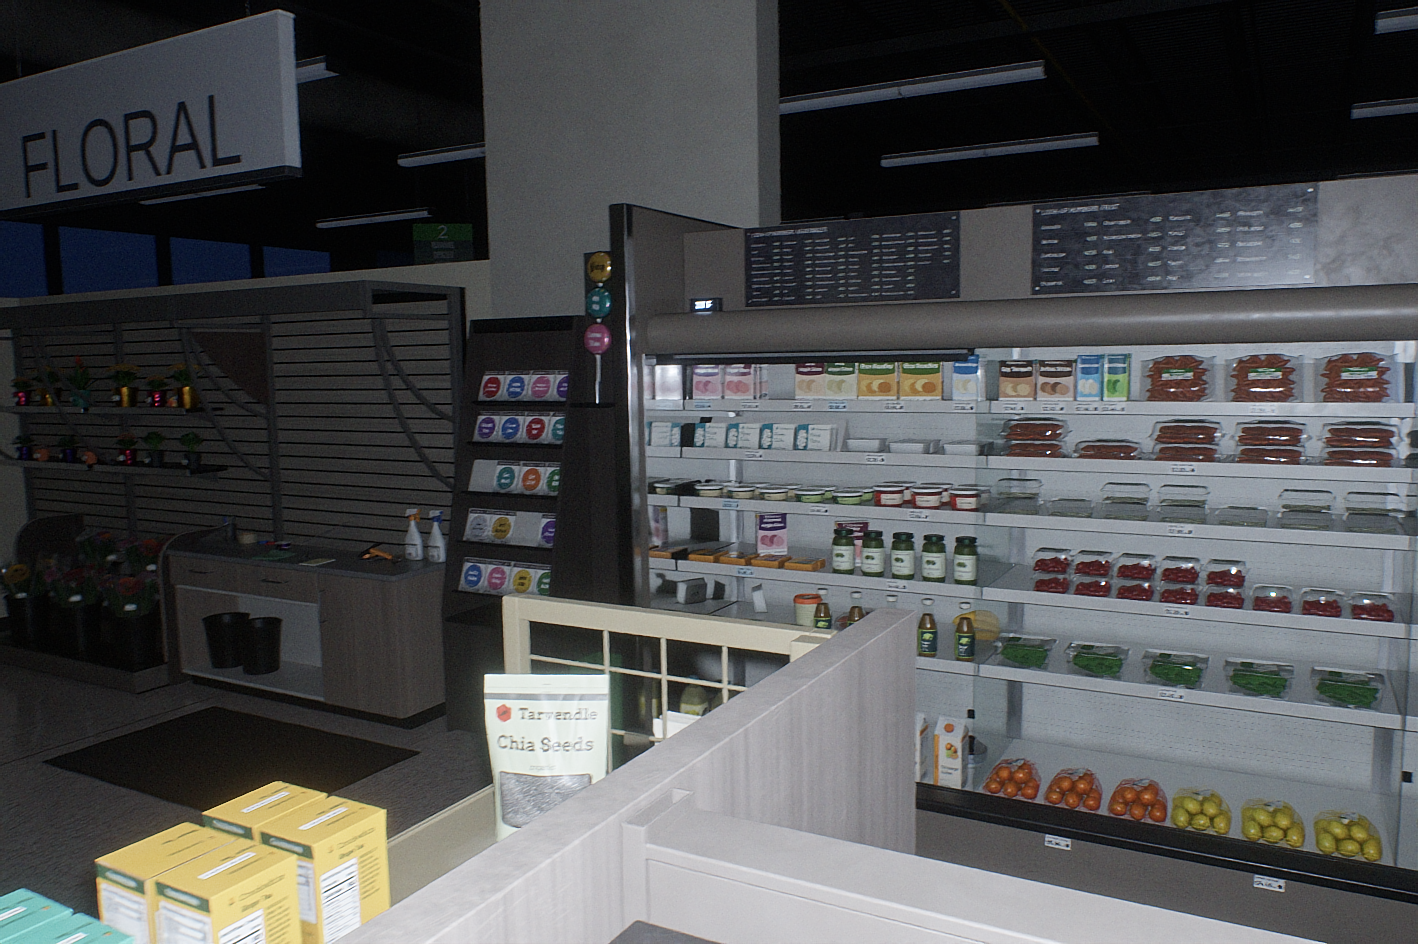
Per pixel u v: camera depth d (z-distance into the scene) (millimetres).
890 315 3440
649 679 4001
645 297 3877
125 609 5865
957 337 3347
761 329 3659
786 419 4129
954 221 3568
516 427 5159
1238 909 2999
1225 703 3201
